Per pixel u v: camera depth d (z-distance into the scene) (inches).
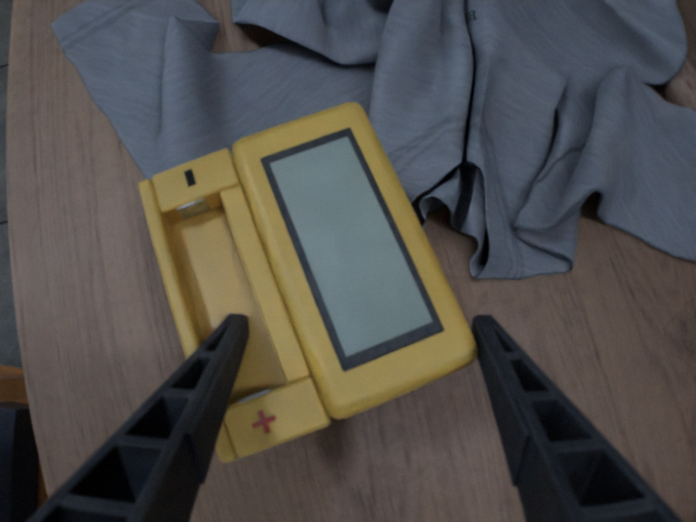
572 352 7.77
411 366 4.46
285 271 4.77
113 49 7.96
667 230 8.40
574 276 8.08
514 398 3.61
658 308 8.15
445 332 4.56
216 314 5.18
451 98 7.43
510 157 8.02
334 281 4.68
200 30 7.69
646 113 8.48
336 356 4.50
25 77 7.77
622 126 7.53
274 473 6.86
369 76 8.36
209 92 7.61
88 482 2.78
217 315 5.18
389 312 4.58
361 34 8.11
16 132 7.53
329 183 5.01
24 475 27.39
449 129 7.32
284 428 4.44
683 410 7.78
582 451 2.97
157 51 8.04
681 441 7.64
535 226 7.56
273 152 5.17
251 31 8.43
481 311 7.75
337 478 6.94
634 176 8.49
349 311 4.59
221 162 5.31
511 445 3.50
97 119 7.74
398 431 7.19
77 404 6.73
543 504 2.84
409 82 7.63
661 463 7.51
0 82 44.32
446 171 7.20
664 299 8.21
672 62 8.23
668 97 8.68
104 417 6.74
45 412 6.64
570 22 8.93
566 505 2.51
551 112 7.80
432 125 7.55
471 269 7.73
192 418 3.41
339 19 7.89
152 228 5.08
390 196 5.00
